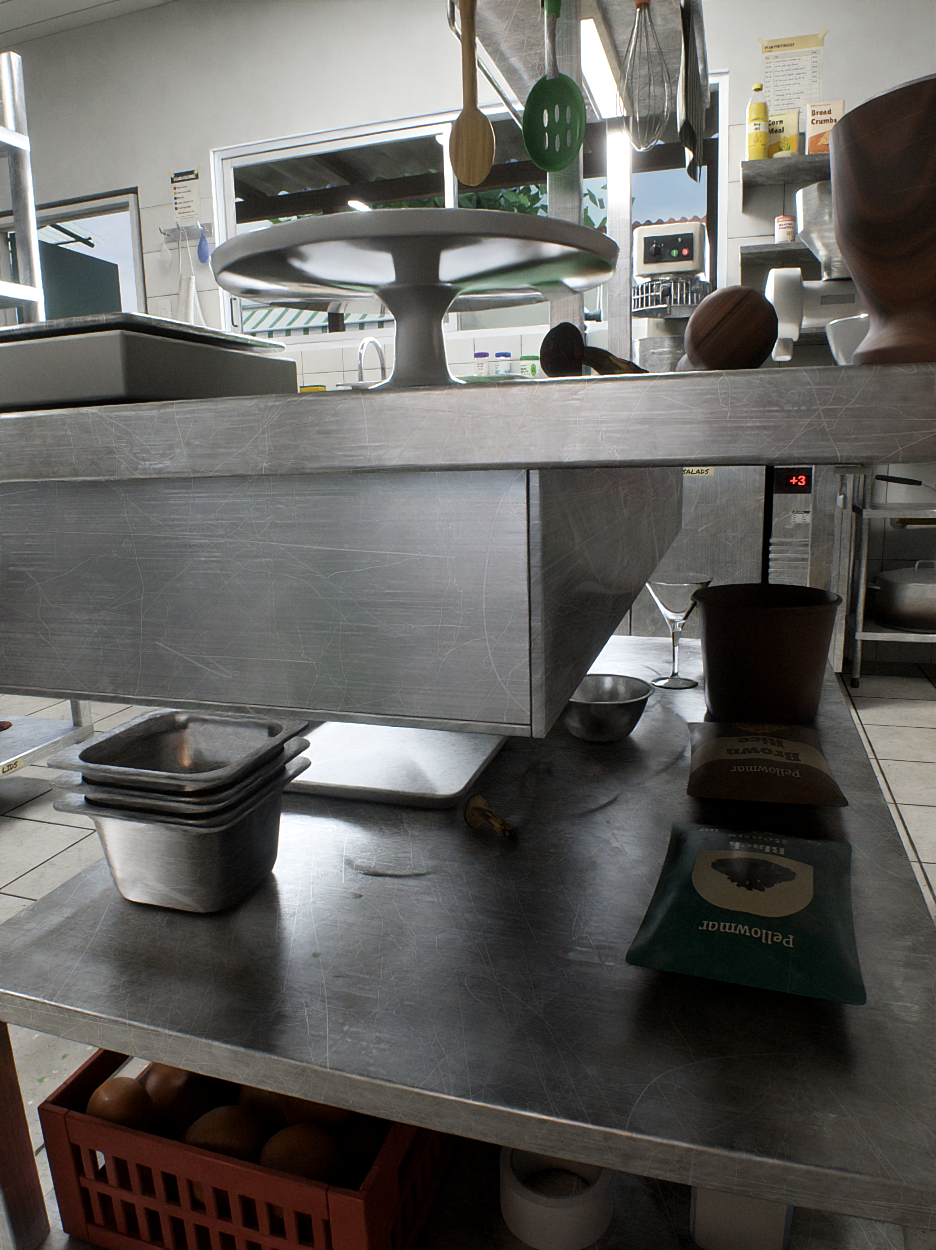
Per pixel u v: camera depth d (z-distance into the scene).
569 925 0.674
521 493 0.442
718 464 0.354
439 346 0.574
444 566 0.464
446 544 0.461
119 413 0.438
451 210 0.440
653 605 2.748
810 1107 0.474
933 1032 0.530
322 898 0.727
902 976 0.589
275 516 0.489
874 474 3.079
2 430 0.464
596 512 0.610
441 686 0.479
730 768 0.870
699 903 0.608
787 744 0.909
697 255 2.690
